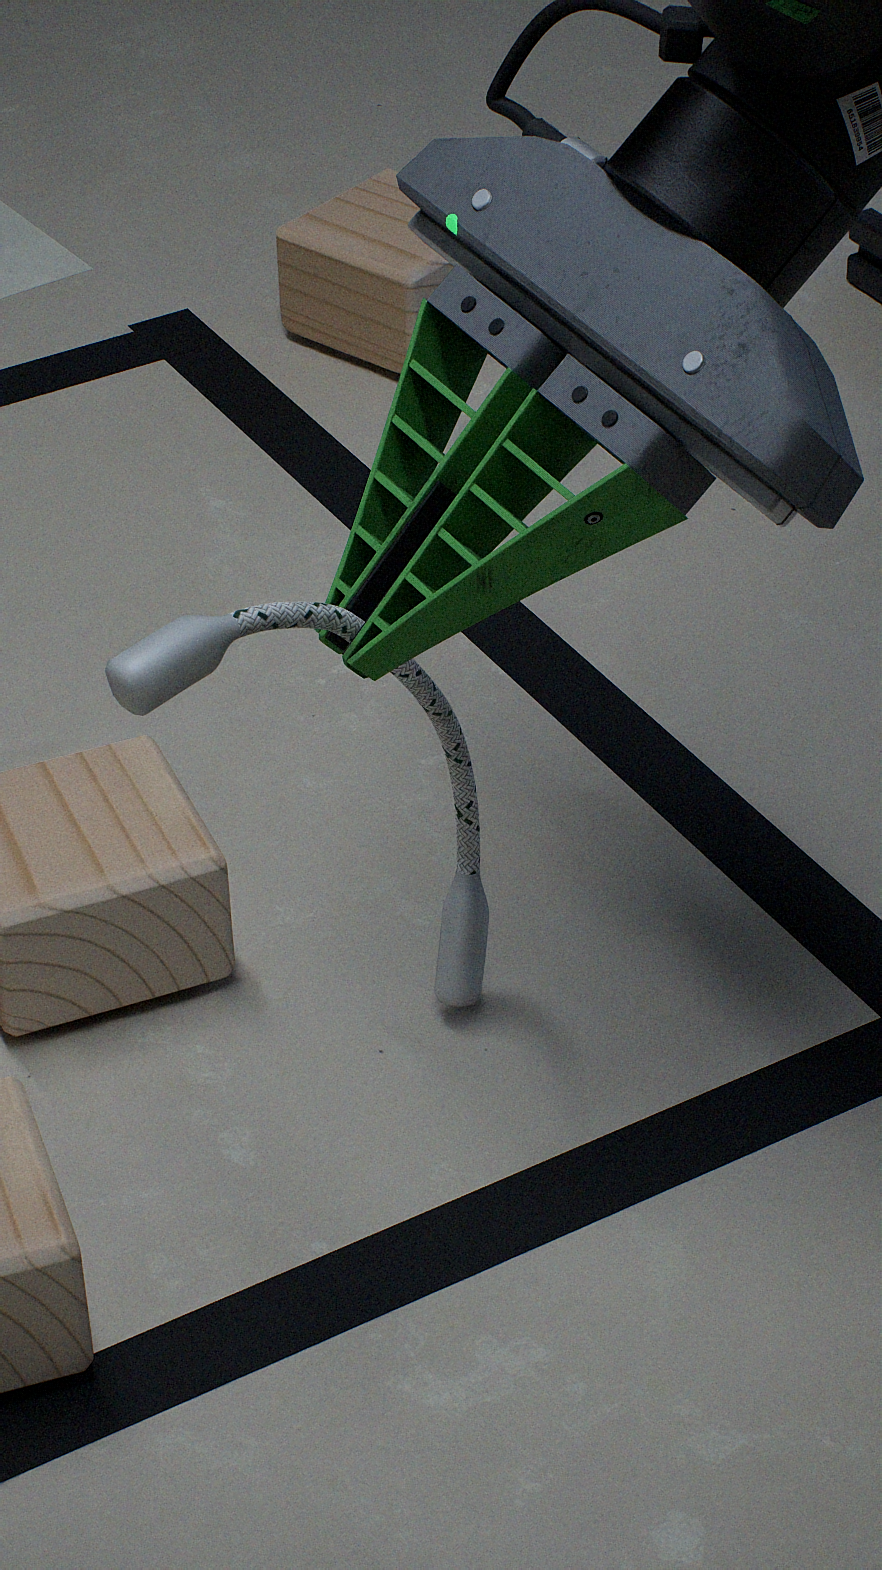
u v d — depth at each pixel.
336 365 1.208
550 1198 0.835
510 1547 0.741
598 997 0.901
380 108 1.398
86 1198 0.839
